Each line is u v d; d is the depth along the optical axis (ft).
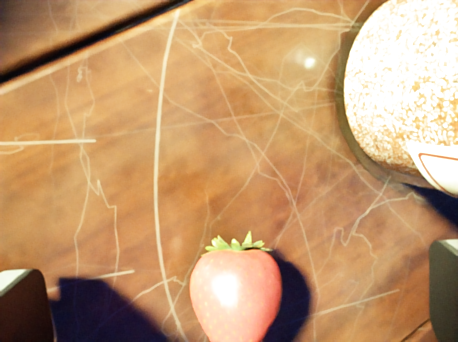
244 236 0.431
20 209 0.346
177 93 0.381
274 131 0.425
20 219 0.347
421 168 0.373
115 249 0.382
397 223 0.510
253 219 0.432
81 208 0.365
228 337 0.354
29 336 0.301
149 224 0.391
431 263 0.313
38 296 0.318
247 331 0.354
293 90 0.426
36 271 0.318
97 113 0.357
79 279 0.374
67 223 0.362
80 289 0.376
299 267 0.465
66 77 0.343
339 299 0.494
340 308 0.497
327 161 0.456
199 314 0.368
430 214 0.529
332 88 0.443
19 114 0.335
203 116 0.394
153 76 0.370
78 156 0.357
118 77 0.359
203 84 0.389
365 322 0.517
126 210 0.380
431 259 0.313
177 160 0.391
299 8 0.413
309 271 0.471
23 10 0.324
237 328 0.352
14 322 0.284
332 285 0.487
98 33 0.352
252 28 0.398
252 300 0.354
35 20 0.328
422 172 0.377
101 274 0.381
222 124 0.402
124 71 0.360
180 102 0.383
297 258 0.462
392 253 0.515
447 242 0.297
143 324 0.405
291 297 0.467
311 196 0.455
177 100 0.382
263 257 0.380
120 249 0.384
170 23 0.368
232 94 0.401
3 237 0.345
